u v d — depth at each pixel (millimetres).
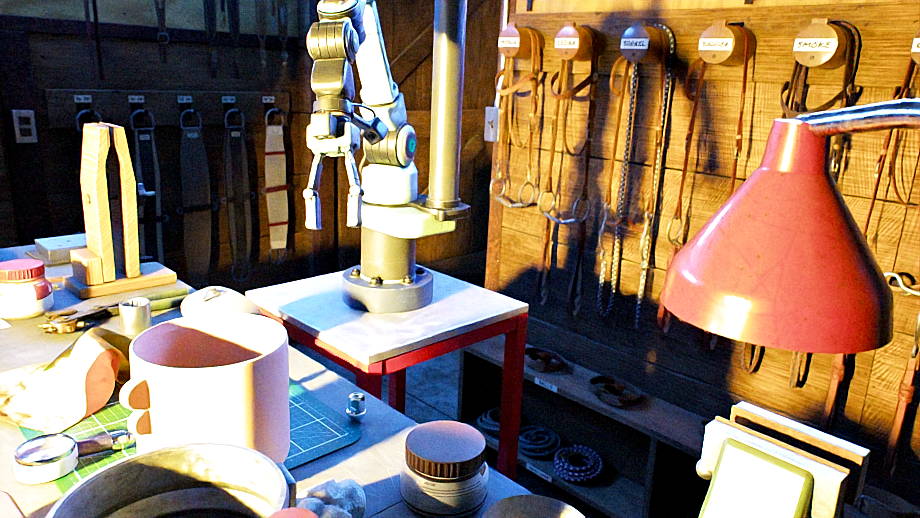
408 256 1243
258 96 3010
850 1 1517
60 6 2455
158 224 2786
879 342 407
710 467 562
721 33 1589
